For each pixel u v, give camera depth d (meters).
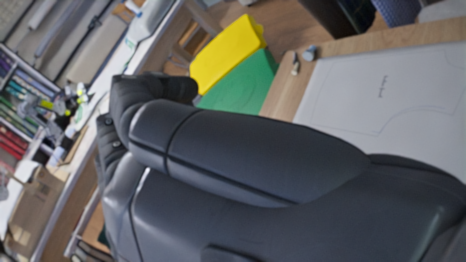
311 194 0.076
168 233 0.091
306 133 0.084
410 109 0.668
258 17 3.545
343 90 0.833
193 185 0.091
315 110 0.863
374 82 0.777
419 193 0.067
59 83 4.069
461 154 0.535
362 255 0.066
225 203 0.086
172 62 4.337
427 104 0.644
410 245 0.063
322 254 0.070
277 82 1.038
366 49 0.853
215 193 0.088
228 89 1.376
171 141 0.091
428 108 0.637
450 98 0.609
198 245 0.087
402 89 0.709
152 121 0.095
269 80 1.232
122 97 0.114
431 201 0.065
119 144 0.123
